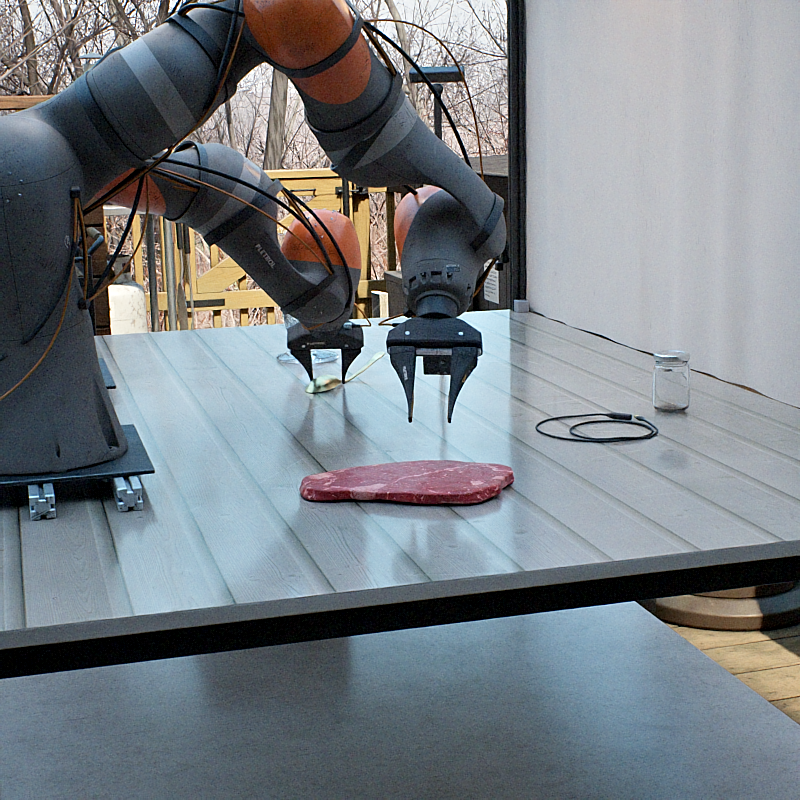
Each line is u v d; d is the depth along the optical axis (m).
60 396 1.808
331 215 2.212
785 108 2.216
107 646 1.390
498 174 5.707
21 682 2.464
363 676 2.455
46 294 1.779
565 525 1.645
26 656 1.370
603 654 2.527
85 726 2.280
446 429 2.152
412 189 2.032
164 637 1.404
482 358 2.755
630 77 2.751
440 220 1.977
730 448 1.992
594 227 2.988
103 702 2.371
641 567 1.523
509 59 3.285
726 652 3.125
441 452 2.009
